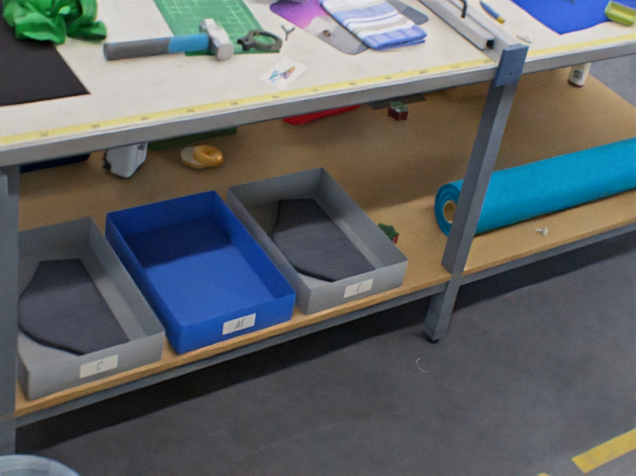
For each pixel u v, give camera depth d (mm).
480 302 3232
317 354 2904
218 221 2854
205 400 2687
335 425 2705
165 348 2446
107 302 2527
